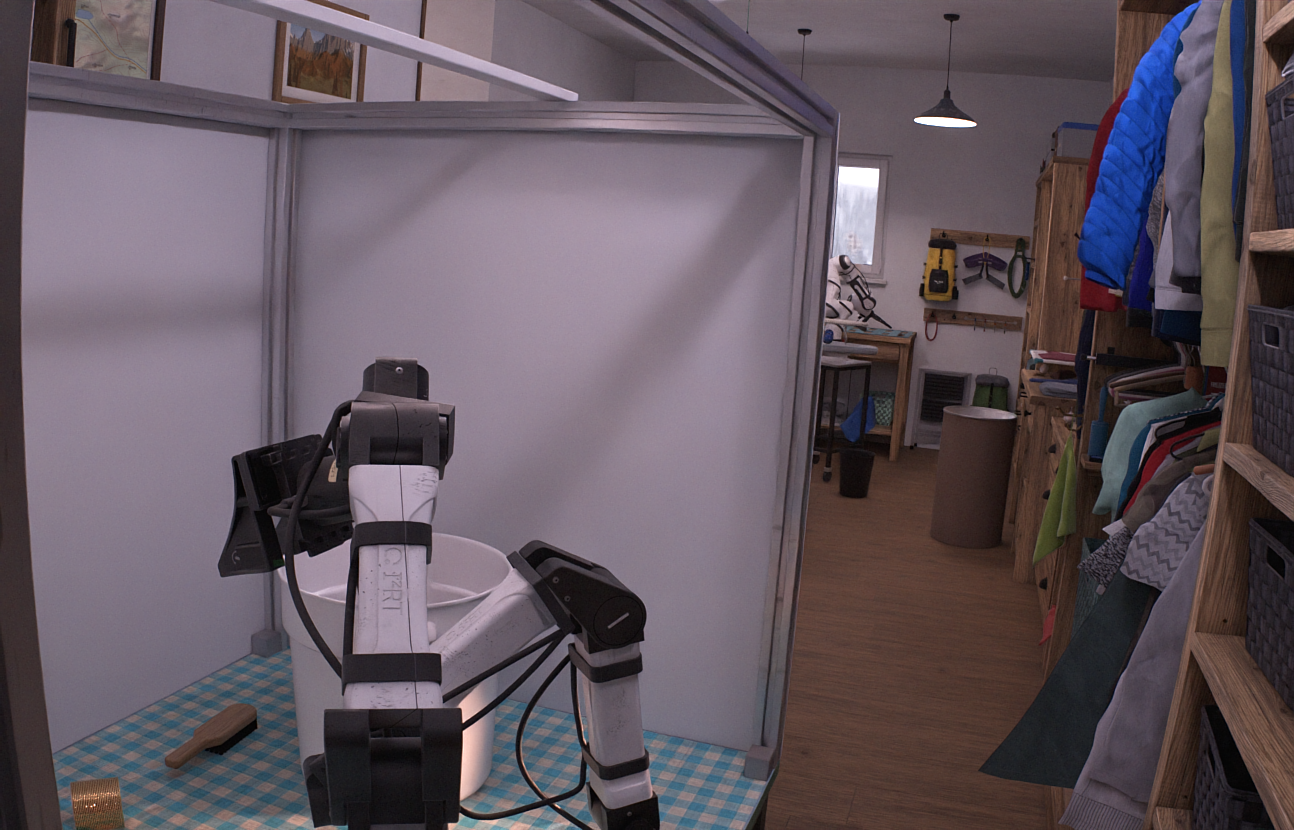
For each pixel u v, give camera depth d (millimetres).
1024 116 7310
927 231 7642
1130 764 1720
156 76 2200
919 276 7702
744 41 883
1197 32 1408
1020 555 4654
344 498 831
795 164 1410
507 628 1019
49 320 1264
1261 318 1217
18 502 250
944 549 5158
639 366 1521
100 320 1352
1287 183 1173
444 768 660
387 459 753
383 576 696
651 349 1512
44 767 262
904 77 7545
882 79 7598
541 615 1026
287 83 2679
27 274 1220
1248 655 1271
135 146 1370
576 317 1545
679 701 1566
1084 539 2963
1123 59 2914
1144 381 2664
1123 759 1725
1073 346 5569
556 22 6650
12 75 231
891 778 2832
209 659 1636
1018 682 3532
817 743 3033
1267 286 1286
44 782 262
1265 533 1221
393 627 679
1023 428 5648
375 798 674
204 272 1544
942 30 6072
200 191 1511
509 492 1618
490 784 1392
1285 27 1142
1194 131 1429
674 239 1480
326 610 1219
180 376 1519
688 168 1461
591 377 1548
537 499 1603
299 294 1707
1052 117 7247
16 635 251
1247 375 1308
